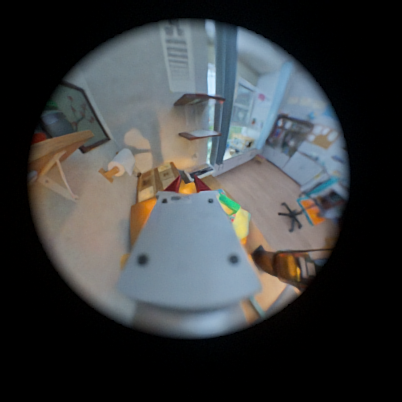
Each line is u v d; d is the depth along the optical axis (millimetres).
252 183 1179
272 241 448
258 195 977
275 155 1308
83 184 119
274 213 682
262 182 1145
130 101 247
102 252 89
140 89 221
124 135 377
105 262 76
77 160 103
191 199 69
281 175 1159
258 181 1183
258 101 739
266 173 1298
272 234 506
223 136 599
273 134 1139
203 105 443
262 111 801
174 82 256
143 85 210
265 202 854
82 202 101
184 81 265
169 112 411
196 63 175
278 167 1340
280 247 350
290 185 895
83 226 78
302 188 687
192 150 758
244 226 219
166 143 589
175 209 56
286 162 1051
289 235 380
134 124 364
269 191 967
